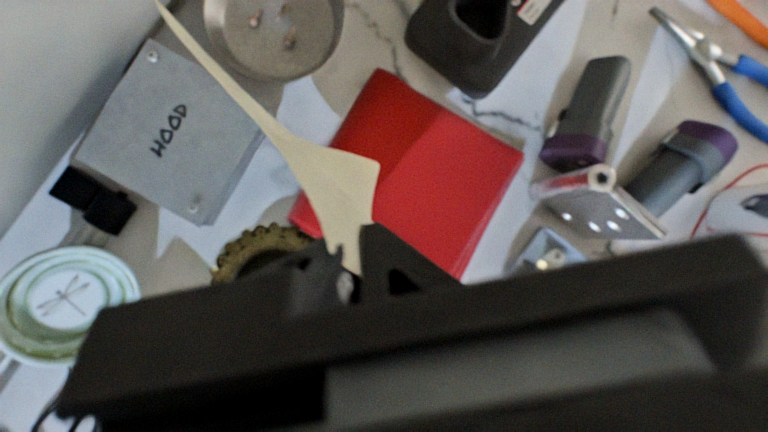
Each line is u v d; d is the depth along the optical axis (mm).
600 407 51
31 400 419
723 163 428
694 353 55
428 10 427
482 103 460
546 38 467
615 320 60
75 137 429
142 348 70
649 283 60
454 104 458
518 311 61
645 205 428
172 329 72
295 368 64
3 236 424
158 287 431
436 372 61
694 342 65
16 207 416
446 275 102
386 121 442
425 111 446
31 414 418
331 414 60
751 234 413
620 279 61
